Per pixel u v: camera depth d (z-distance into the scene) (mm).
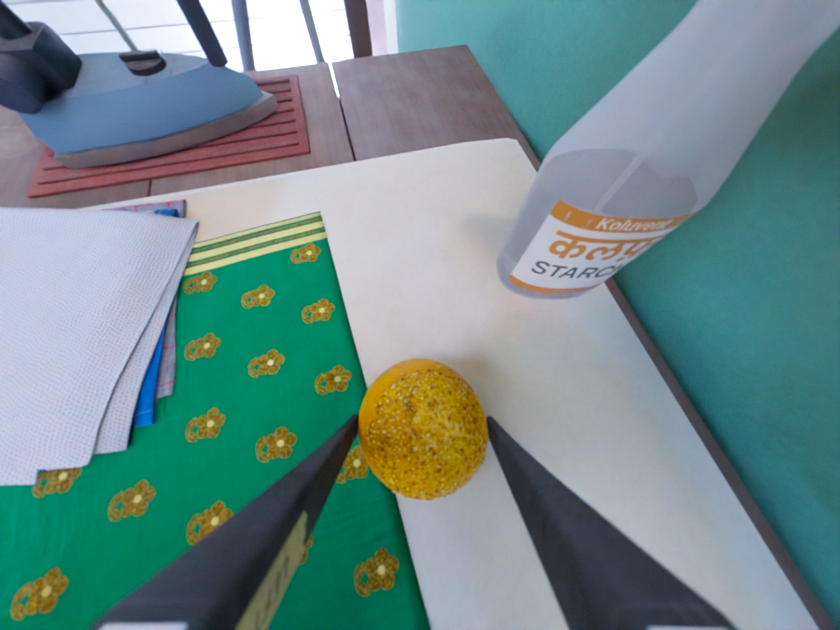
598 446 169
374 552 146
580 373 187
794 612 144
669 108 91
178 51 1451
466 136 325
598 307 210
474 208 243
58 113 246
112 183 277
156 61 257
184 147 291
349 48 1631
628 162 105
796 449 171
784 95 141
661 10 182
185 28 1387
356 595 139
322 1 1433
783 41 74
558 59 272
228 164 292
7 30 218
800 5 69
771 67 79
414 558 146
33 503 151
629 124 99
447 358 189
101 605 135
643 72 96
